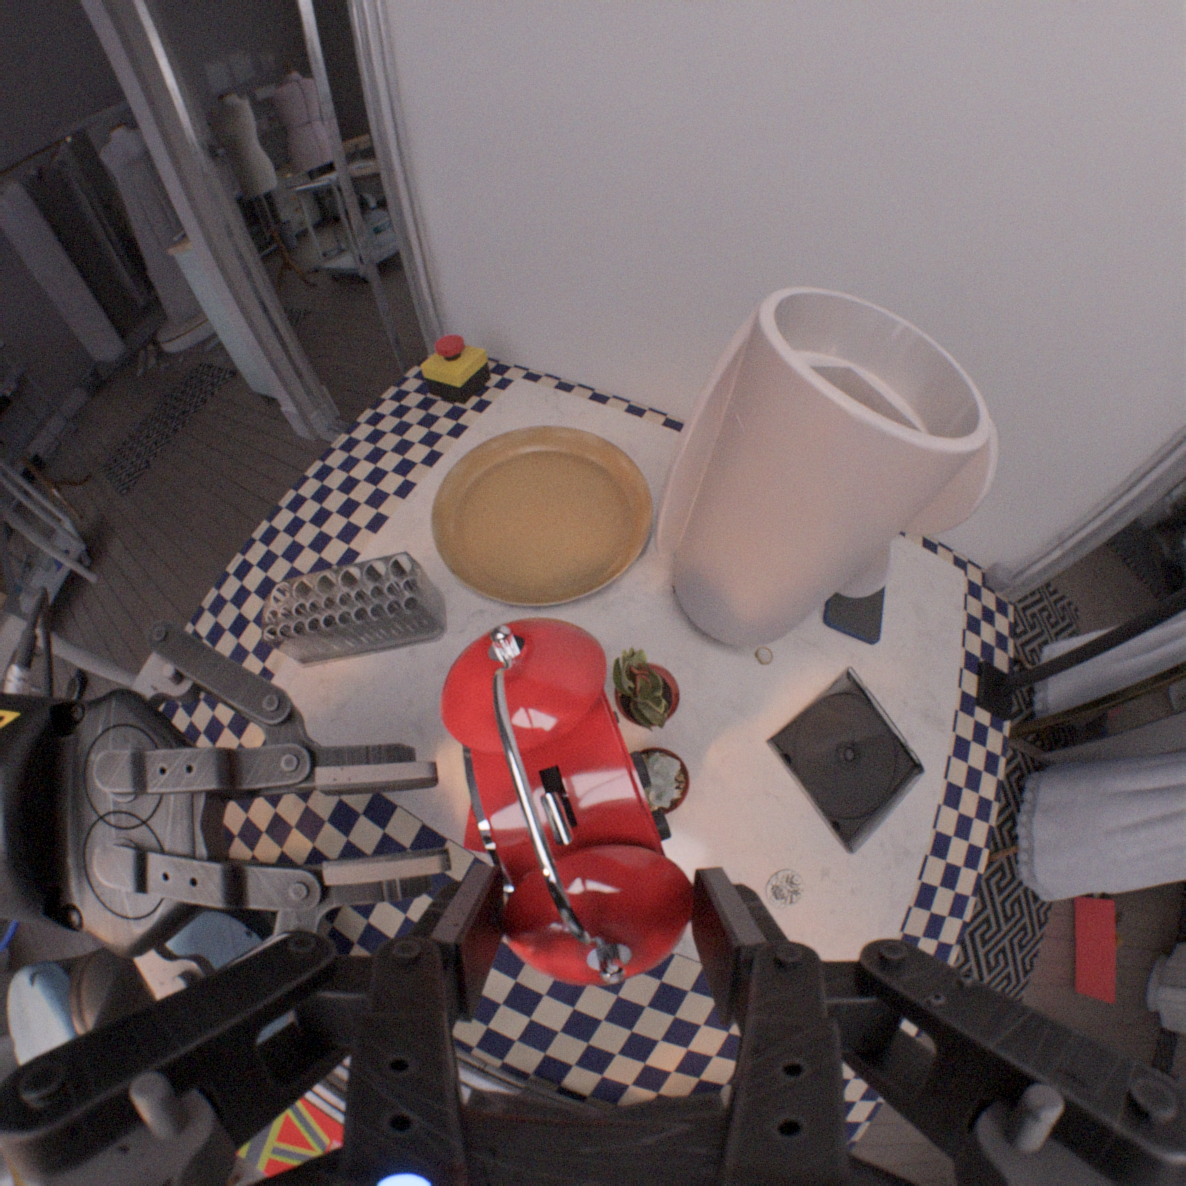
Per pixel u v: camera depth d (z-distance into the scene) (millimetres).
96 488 1463
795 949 56
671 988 282
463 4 161
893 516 185
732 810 351
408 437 535
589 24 174
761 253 326
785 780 362
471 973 66
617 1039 259
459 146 322
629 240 372
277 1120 468
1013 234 178
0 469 1249
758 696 397
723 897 81
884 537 206
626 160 295
